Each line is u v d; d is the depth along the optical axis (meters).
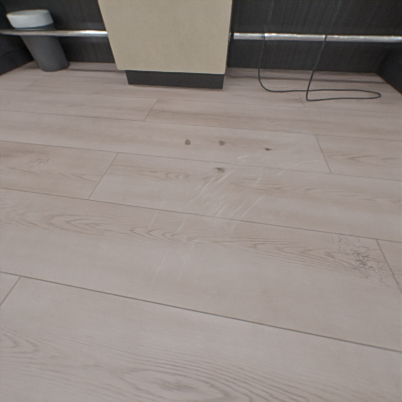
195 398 0.270
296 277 0.371
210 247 0.414
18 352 0.306
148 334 0.318
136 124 0.744
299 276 0.372
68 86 0.997
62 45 1.196
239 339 0.312
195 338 0.314
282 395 0.270
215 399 0.269
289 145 0.640
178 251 0.410
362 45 0.958
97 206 0.491
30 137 0.700
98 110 0.823
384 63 0.978
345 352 0.299
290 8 0.903
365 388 0.273
